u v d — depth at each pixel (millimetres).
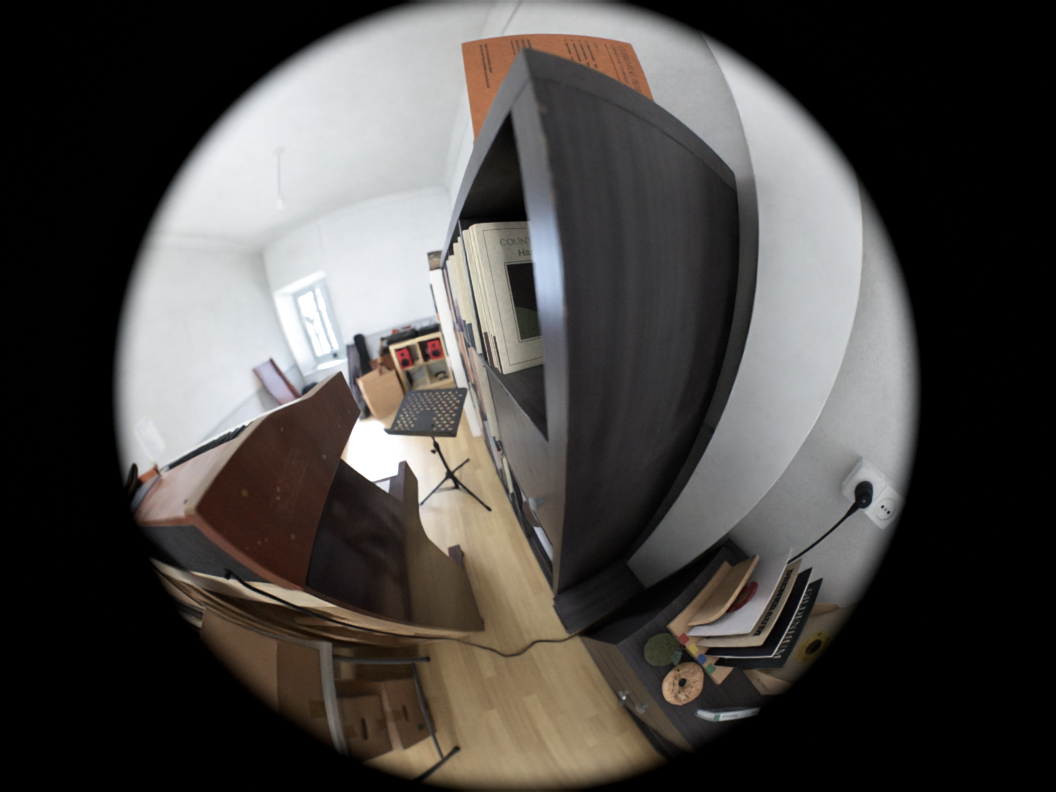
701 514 331
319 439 259
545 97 62
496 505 1338
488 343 476
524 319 426
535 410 320
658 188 118
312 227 1720
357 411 427
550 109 68
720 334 256
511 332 425
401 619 259
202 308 641
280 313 2024
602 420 208
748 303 238
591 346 162
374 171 1322
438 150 1335
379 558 325
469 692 361
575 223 115
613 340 169
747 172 118
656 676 127
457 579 706
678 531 399
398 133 895
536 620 685
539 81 53
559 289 137
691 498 358
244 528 77
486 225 344
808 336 114
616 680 247
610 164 99
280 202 626
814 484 140
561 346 160
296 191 942
